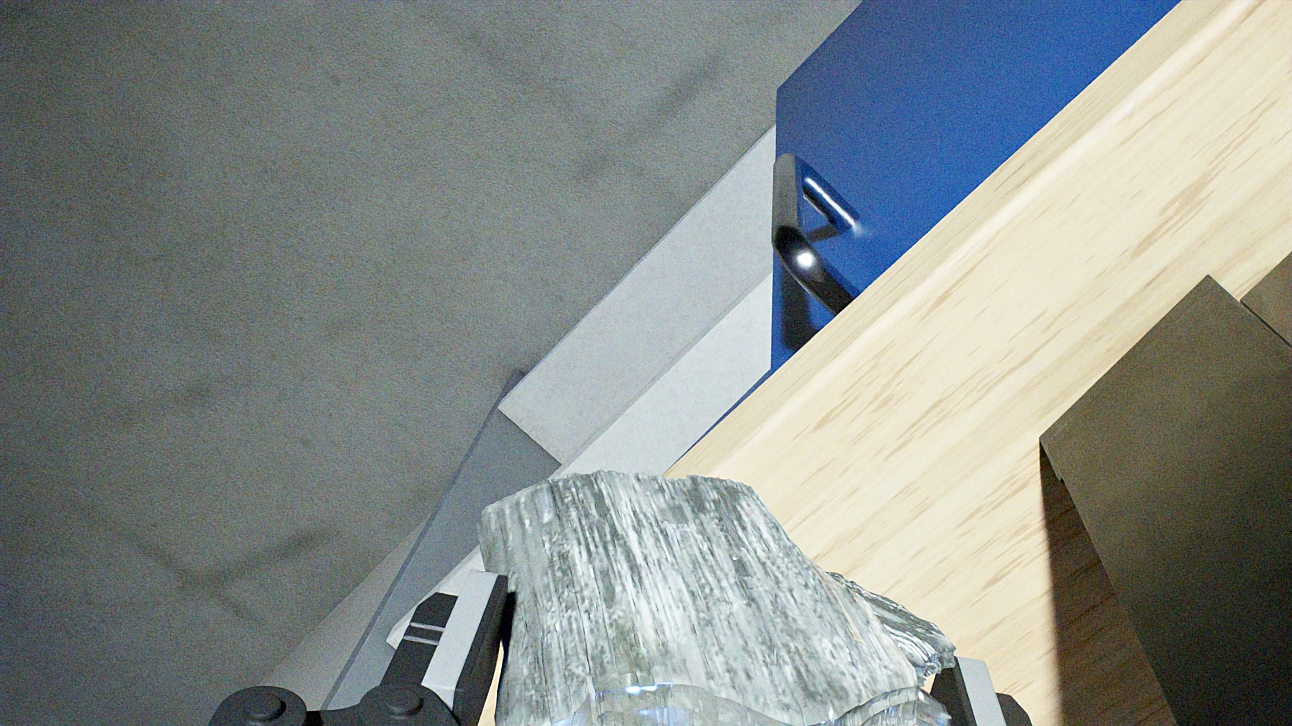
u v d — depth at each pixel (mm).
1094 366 273
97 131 1220
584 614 206
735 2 1110
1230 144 252
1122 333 270
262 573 1402
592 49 1139
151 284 1278
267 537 1383
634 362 1138
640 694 193
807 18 1109
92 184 1242
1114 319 269
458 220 1216
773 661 192
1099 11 414
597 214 1199
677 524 222
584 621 205
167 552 1405
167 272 1271
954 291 270
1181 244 261
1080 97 277
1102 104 261
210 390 1319
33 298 1299
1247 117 250
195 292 1276
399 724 167
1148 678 302
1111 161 256
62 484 1384
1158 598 205
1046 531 290
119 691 1490
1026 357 274
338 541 1375
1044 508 288
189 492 1371
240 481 1358
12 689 1507
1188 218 259
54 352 1321
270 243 1247
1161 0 369
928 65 585
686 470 312
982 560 295
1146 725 308
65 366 1326
